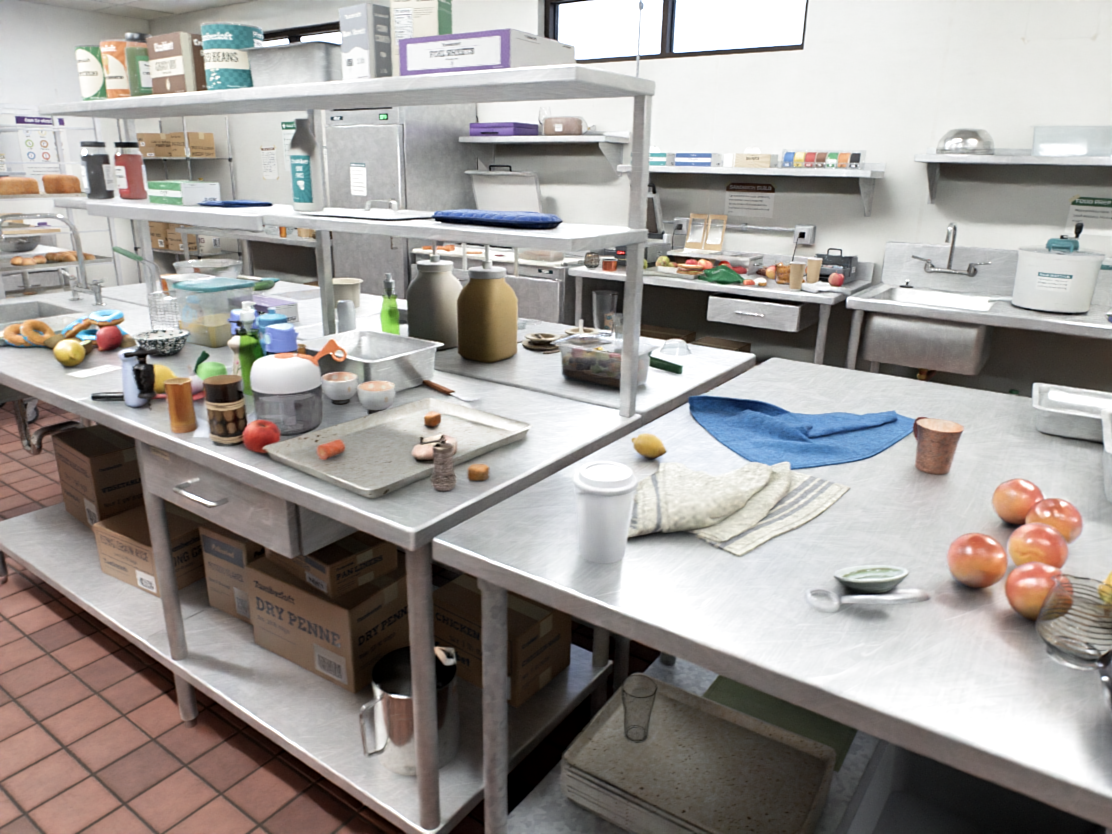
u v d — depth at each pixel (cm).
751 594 104.0
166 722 204.6
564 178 515.3
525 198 519.4
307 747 167.3
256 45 204.4
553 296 448.5
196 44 212.3
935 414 184.3
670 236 481.3
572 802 150.1
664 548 116.2
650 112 157.8
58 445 264.8
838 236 423.0
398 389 192.6
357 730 172.8
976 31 362.8
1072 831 136.1
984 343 340.0
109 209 234.0
